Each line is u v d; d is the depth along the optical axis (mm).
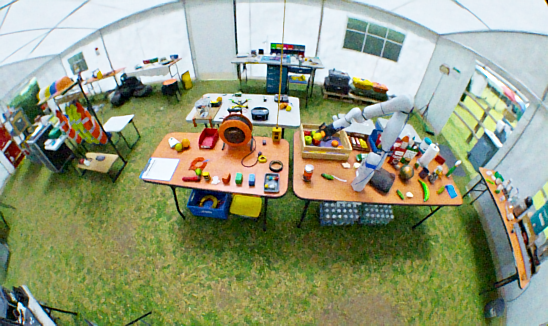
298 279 1471
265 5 2800
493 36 952
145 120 3090
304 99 3590
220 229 1779
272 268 1534
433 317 1014
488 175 1371
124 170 2242
